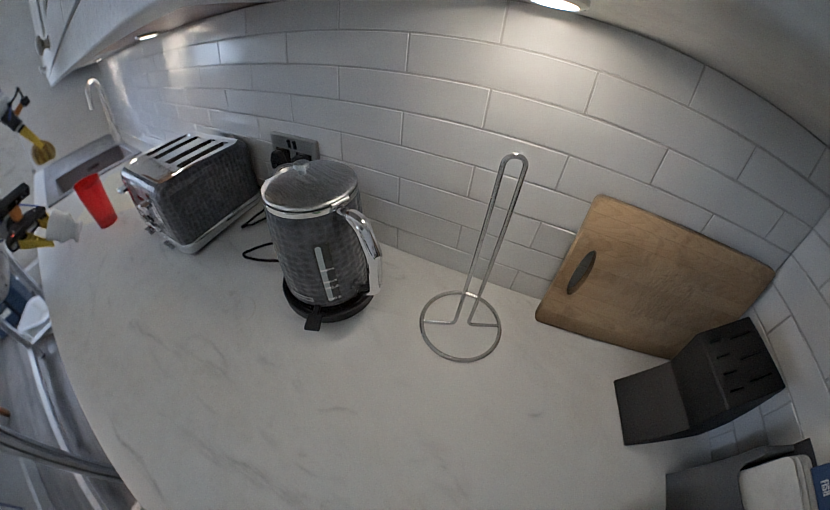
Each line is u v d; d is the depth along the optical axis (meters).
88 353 0.235
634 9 0.151
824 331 0.156
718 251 0.303
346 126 0.452
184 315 0.367
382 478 0.258
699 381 0.250
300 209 0.300
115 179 0.639
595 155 0.333
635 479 0.253
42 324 0.599
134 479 0.145
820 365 0.144
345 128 0.455
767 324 0.268
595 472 0.271
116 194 0.576
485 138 0.380
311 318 0.387
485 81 0.332
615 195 0.353
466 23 0.293
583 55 0.268
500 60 0.309
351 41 0.354
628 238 0.354
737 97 0.207
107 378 0.226
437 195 0.470
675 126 0.266
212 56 0.454
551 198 0.396
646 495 0.230
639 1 0.129
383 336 0.427
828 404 0.107
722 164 0.258
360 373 0.370
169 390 0.263
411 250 0.577
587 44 0.259
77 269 0.340
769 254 0.277
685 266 0.335
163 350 0.306
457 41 0.311
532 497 0.249
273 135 0.516
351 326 0.431
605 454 0.291
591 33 0.249
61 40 0.117
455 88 0.352
